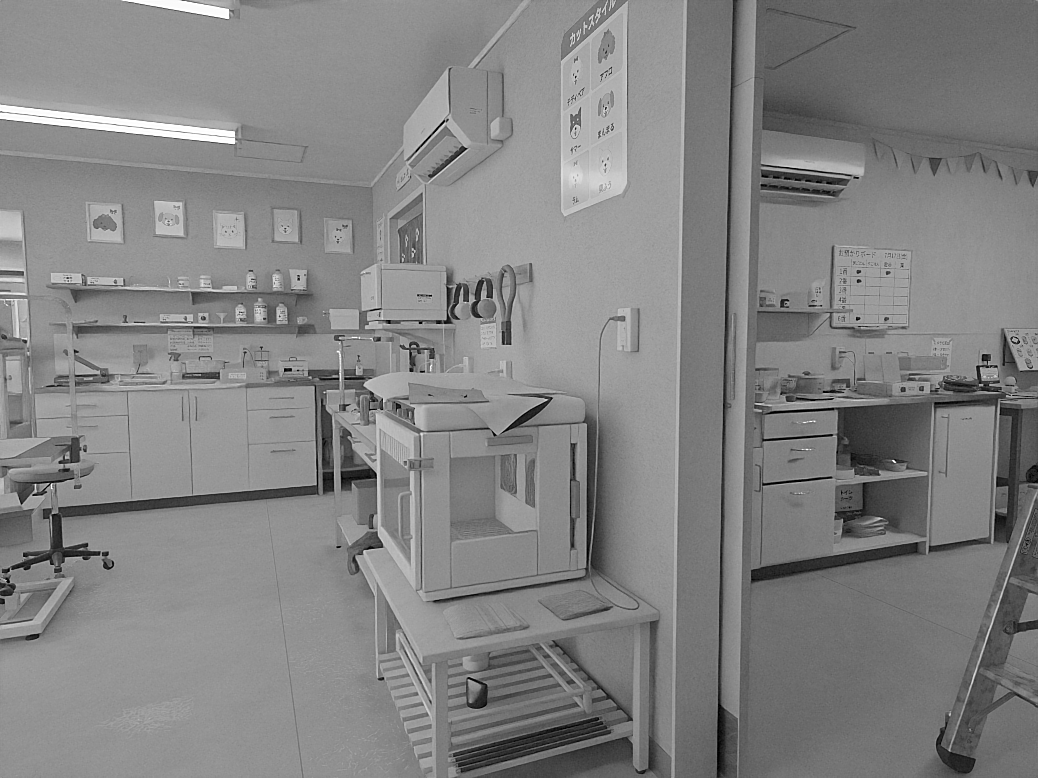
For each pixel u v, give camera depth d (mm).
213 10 2456
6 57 3038
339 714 2107
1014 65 3137
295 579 3265
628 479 1920
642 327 1829
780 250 3836
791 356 3921
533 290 2508
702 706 1763
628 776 1812
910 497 3701
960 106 3686
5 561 3559
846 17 2643
